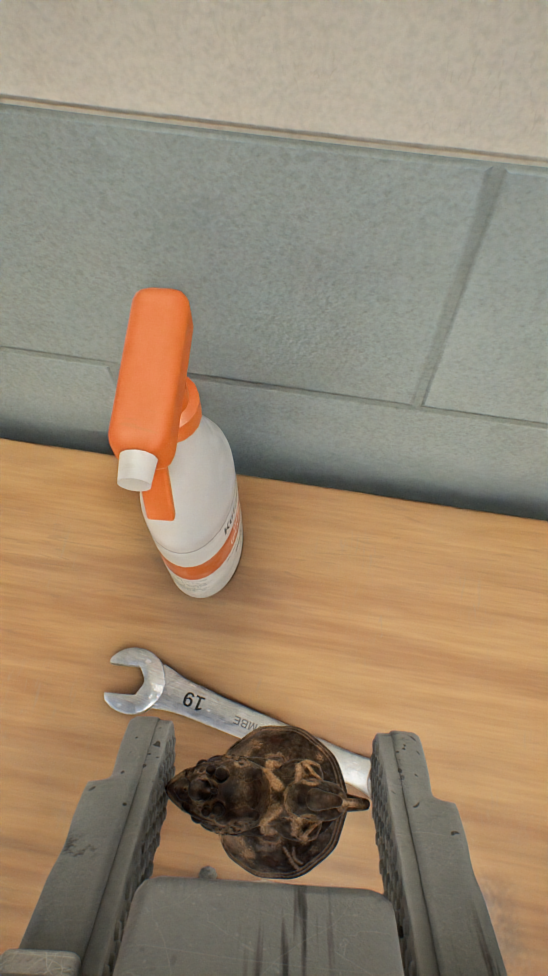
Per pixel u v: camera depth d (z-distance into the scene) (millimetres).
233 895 90
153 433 303
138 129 314
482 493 585
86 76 295
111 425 307
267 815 177
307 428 534
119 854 142
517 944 455
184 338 327
